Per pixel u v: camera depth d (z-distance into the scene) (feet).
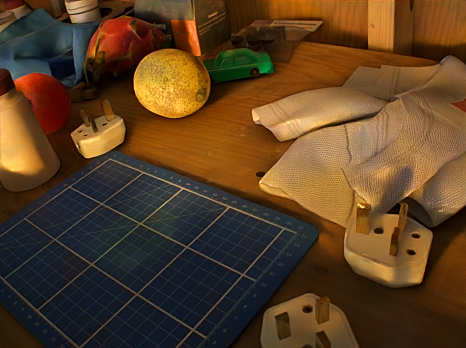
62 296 0.954
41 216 1.206
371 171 1.072
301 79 1.694
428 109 1.176
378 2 1.823
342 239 0.989
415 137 1.086
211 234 1.053
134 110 1.684
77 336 0.861
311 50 1.924
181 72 1.415
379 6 1.830
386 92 1.461
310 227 1.023
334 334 0.717
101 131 1.403
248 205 1.119
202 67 1.473
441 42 2.019
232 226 1.065
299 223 1.039
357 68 1.704
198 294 0.911
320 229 1.026
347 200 1.076
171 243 1.047
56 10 3.405
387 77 1.574
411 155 1.039
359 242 0.876
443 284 0.845
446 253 0.907
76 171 1.388
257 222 1.063
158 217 1.131
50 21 2.251
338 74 1.687
